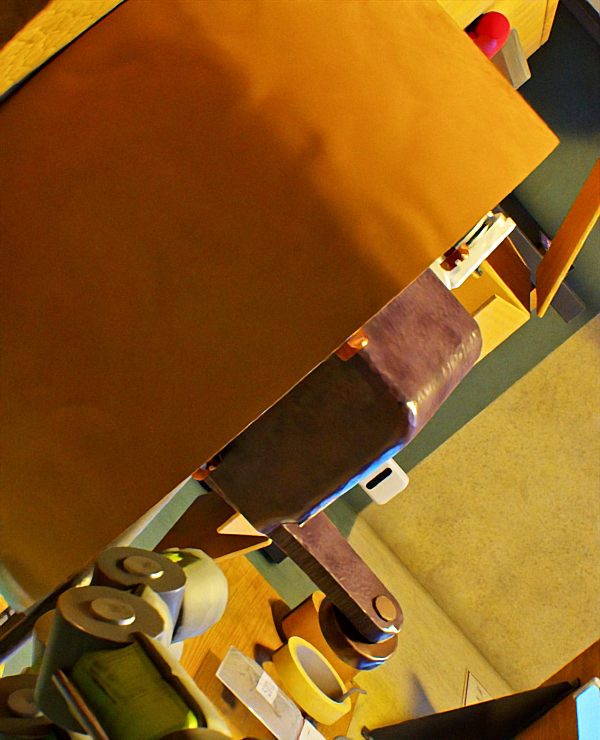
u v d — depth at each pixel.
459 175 0.207
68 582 0.456
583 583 2.598
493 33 0.680
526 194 2.517
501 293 1.129
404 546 2.630
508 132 0.218
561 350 2.546
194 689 0.209
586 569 2.593
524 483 2.586
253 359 0.196
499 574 2.615
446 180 0.206
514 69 0.893
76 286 0.197
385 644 0.480
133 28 0.197
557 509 2.585
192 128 0.196
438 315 0.446
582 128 2.489
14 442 0.205
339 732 1.849
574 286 2.528
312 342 0.196
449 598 2.632
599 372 2.543
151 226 0.195
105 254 0.196
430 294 0.450
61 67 0.195
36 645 0.254
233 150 0.197
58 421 0.201
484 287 1.131
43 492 0.207
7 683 0.240
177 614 0.239
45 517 0.208
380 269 0.199
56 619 0.220
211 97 0.197
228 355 0.196
